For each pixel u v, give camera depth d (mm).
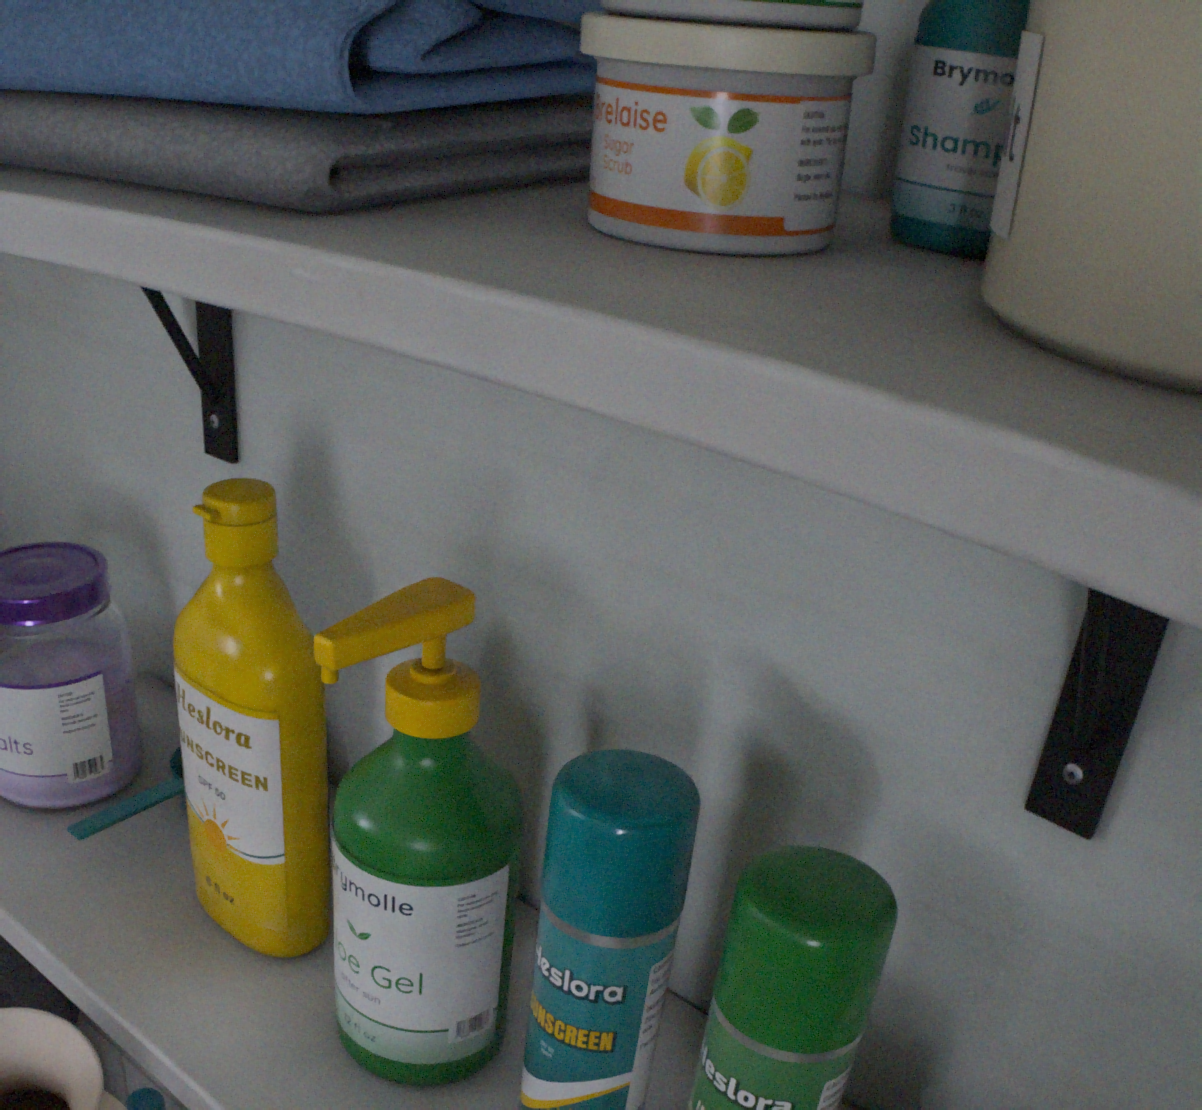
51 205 358
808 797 484
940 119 281
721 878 535
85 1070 484
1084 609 373
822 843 488
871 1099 520
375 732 671
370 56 313
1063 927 422
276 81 310
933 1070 490
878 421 207
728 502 456
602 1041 449
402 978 502
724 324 237
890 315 247
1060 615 380
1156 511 179
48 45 366
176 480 710
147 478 731
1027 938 435
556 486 513
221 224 316
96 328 706
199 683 540
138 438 721
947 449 200
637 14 266
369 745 679
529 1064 479
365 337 289
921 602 415
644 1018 447
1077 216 211
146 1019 574
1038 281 224
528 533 535
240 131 324
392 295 277
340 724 691
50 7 367
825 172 279
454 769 469
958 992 467
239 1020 573
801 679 465
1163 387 216
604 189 295
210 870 600
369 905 489
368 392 570
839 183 288
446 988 503
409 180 329
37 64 374
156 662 809
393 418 565
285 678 515
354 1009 528
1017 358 226
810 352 223
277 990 587
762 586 460
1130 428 196
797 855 383
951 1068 483
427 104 316
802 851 384
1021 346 233
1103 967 416
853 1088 525
